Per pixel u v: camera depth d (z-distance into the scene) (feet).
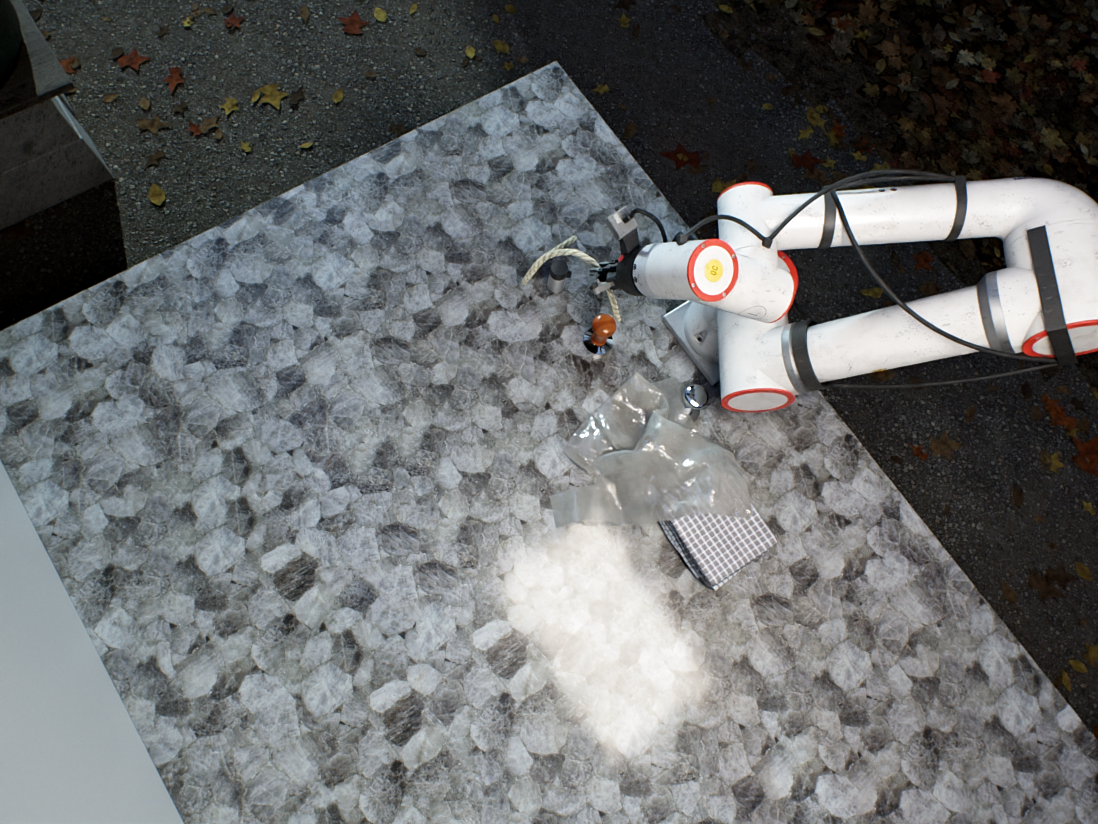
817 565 4.135
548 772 3.687
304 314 4.303
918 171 3.101
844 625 4.047
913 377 7.394
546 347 4.383
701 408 4.075
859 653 4.009
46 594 3.528
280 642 3.754
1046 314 2.856
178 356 4.157
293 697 3.682
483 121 4.826
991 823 3.808
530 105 4.899
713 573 3.867
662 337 4.473
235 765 3.568
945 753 3.892
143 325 4.192
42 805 2.644
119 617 3.719
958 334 3.128
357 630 3.805
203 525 3.892
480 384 4.274
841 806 3.766
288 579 3.850
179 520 3.888
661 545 4.087
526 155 4.777
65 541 3.804
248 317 4.266
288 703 3.672
